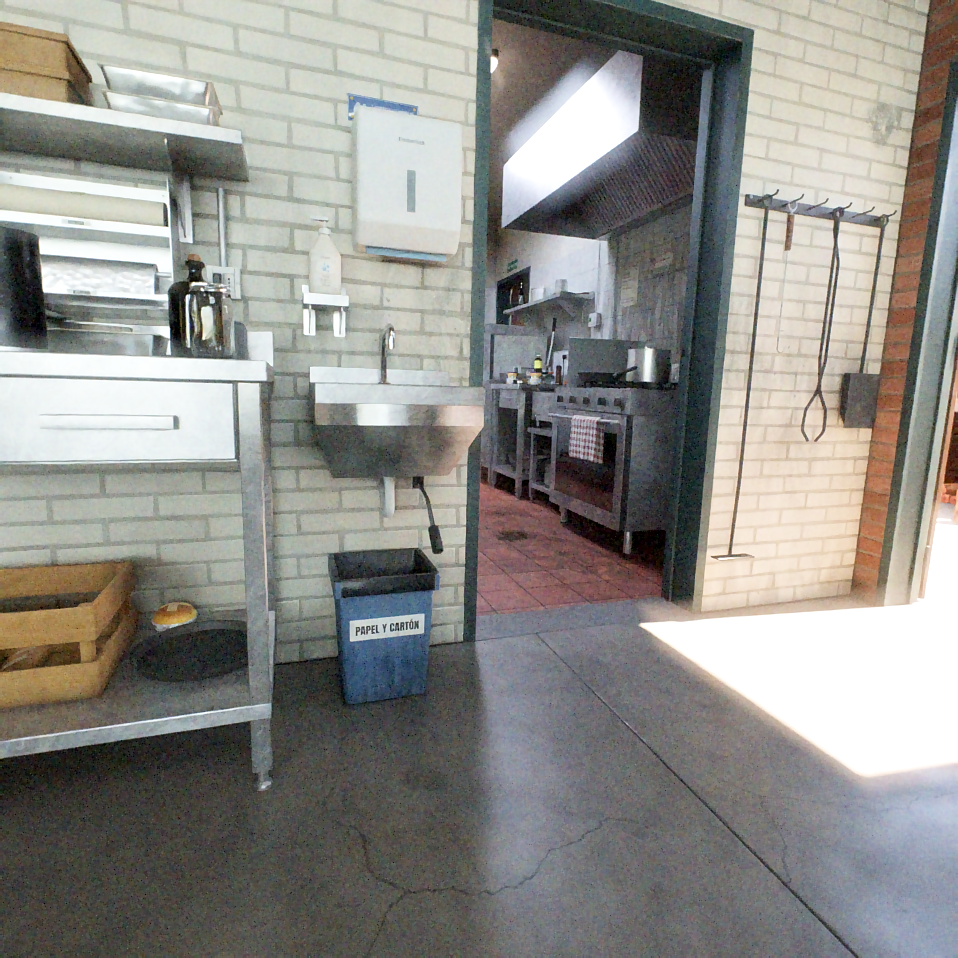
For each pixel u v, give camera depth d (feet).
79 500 4.970
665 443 9.672
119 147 4.327
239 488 5.370
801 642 6.605
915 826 3.802
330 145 5.164
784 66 6.543
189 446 3.463
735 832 3.708
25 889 3.154
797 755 4.518
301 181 5.133
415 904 3.128
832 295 7.133
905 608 7.774
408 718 4.875
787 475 7.532
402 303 5.587
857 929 3.052
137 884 3.203
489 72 5.507
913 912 3.164
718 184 6.734
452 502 6.074
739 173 6.570
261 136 4.982
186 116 4.204
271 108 4.971
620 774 4.237
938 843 3.662
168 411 3.397
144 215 4.447
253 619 3.755
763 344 7.062
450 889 3.228
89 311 4.780
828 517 7.884
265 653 3.814
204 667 4.303
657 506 9.821
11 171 4.471
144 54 4.625
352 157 5.149
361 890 3.204
